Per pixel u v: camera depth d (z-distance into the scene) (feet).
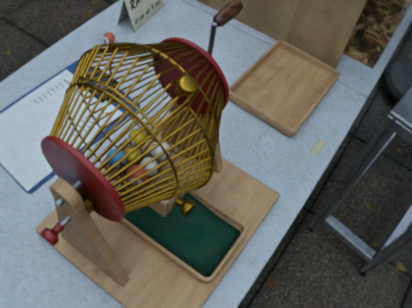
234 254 2.313
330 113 3.122
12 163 2.607
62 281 2.216
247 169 2.759
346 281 4.804
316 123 3.050
